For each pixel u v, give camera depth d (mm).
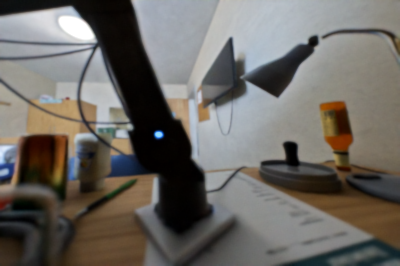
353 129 393
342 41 411
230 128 1172
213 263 108
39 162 188
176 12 1433
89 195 236
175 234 127
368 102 362
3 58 166
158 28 1646
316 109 489
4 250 127
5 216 162
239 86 1003
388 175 247
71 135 2560
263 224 151
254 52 820
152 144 127
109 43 147
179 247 113
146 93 147
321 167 288
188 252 110
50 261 59
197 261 110
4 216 162
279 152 659
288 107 602
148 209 170
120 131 3260
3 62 2174
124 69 146
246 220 158
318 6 471
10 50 1985
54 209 62
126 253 120
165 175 126
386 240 126
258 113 803
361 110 375
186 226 132
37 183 184
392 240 125
